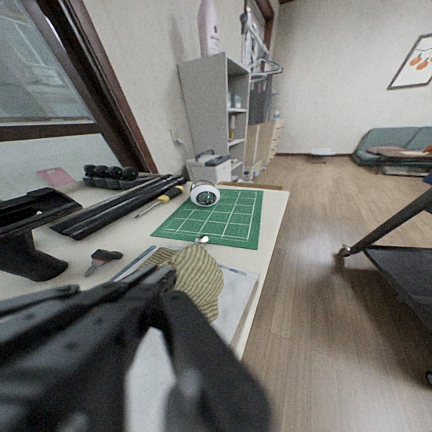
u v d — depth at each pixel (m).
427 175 1.655
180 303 0.064
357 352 0.524
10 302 0.060
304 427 0.404
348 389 0.455
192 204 0.405
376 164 2.209
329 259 0.865
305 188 1.728
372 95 2.162
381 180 1.794
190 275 0.134
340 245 0.952
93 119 0.660
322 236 1.032
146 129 0.853
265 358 0.525
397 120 2.257
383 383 0.461
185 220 0.340
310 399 0.443
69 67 0.544
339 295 0.691
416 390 0.446
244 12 1.294
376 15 1.708
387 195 1.471
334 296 0.689
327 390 0.456
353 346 0.538
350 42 1.900
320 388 0.460
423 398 0.433
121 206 0.358
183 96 1.010
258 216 0.336
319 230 1.087
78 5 0.496
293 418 0.417
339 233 1.047
